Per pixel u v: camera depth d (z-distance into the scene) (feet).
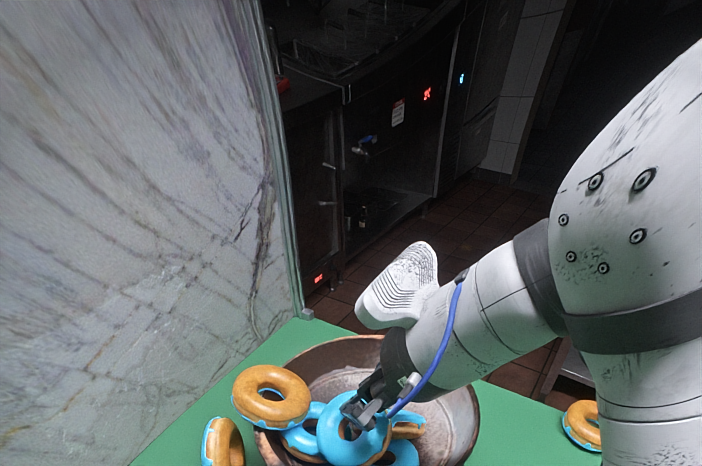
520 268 0.728
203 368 2.130
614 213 0.493
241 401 1.521
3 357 1.302
